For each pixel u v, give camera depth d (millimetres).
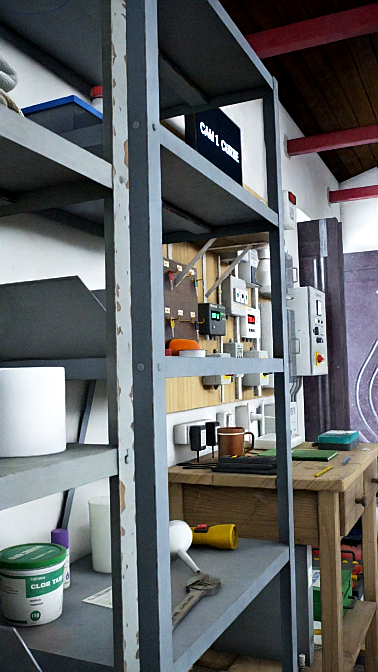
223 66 1341
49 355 917
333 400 3123
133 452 739
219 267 2058
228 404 2151
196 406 1871
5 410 653
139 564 794
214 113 1712
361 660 2112
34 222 1220
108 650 857
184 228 1432
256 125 2610
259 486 1502
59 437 687
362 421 4081
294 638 1345
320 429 3146
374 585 1995
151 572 787
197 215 1371
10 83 720
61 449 690
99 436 1399
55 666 848
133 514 732
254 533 1536
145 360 802
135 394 806
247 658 1625
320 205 3726
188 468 1643
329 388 3137
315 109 3158
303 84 2879
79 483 639
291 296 2747
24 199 823
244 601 1074
